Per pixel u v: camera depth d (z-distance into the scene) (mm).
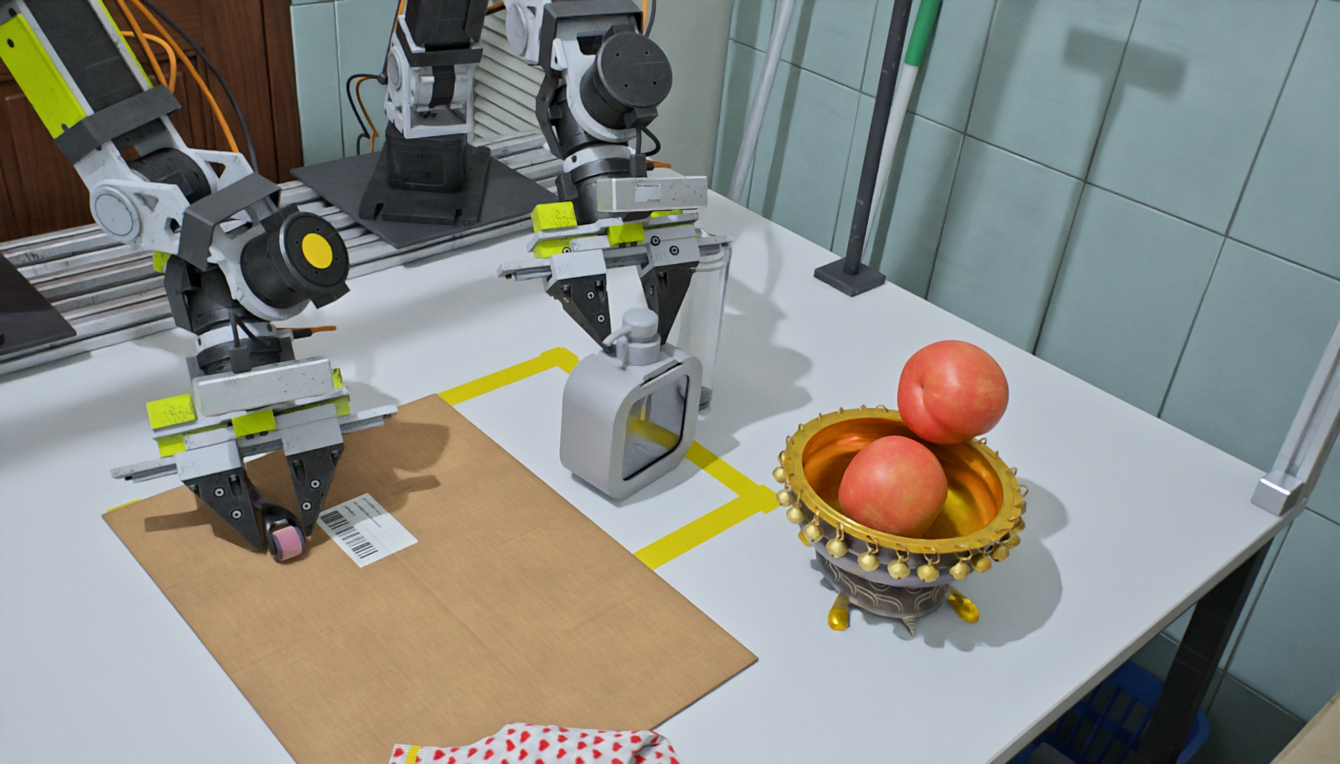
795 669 895
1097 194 1722
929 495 931
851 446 1024
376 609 904
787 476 930
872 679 894
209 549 943
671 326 1023
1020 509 922
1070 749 1994
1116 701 1959
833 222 2097
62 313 1156
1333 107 1473
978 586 992
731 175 2249
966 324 1362
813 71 2034
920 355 965
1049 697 897
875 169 1346
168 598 897
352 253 1309
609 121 971
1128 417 1229
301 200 1435
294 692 833
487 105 2260
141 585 911
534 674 864
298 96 2151
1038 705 889
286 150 2182
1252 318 1615
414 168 1403
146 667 846
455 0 1264
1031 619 965
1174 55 1590
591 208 1001
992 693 895
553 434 1115
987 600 979
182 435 924
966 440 970
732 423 1156
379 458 1056
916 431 968
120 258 1253
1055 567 1021
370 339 1224
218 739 801
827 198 2092
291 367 887
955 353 947
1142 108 1640
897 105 1870
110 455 1034
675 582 962
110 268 1234
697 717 849
